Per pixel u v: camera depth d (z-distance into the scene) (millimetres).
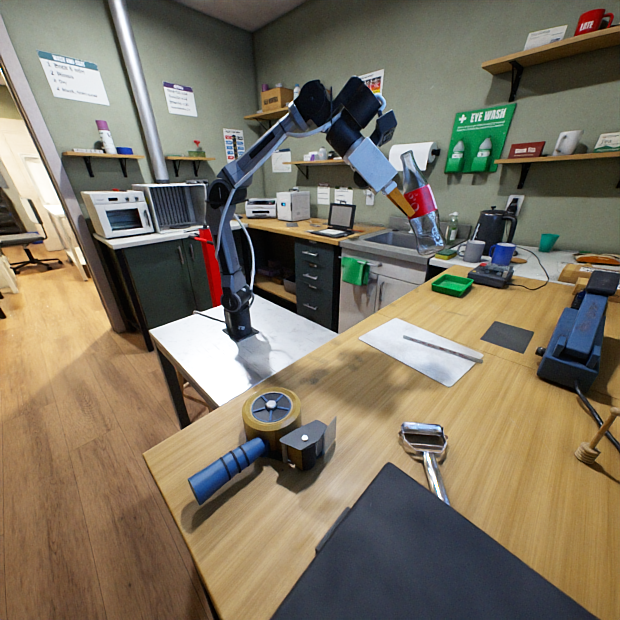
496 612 201
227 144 2727
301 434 431
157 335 856
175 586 1004
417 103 1835
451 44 1632
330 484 419
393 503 261
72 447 1506
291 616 198
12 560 1094
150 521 1182
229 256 734
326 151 2438
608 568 338
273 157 2911
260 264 3481
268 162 2993
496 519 378
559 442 482
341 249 1922
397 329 818
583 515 386
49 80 1841
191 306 2403
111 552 1097
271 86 2629
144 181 2343
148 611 956
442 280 1152
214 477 386
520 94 1501
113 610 962
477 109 1636
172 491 414
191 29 2272
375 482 278
